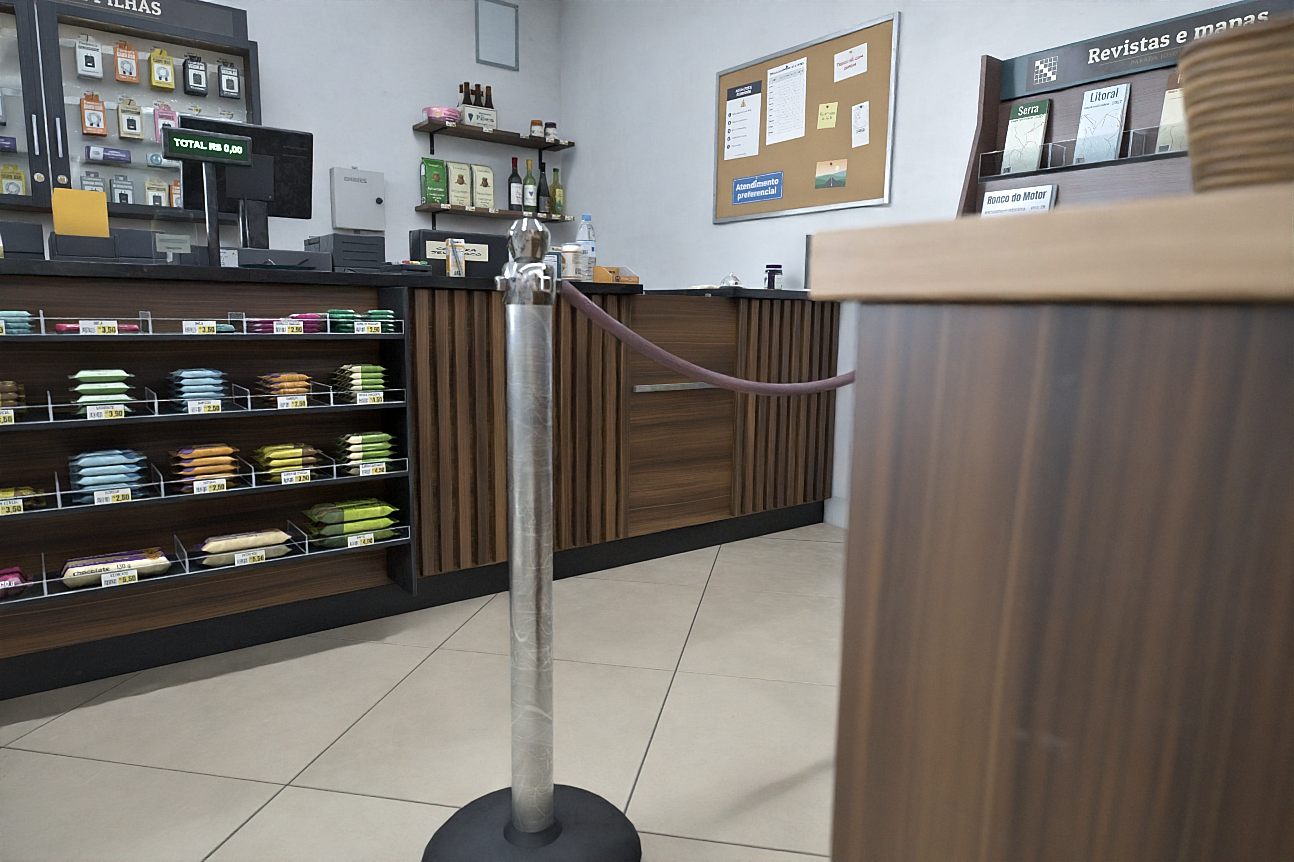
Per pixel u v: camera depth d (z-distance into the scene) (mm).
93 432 1729
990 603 418
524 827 1205
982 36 2592
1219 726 339
